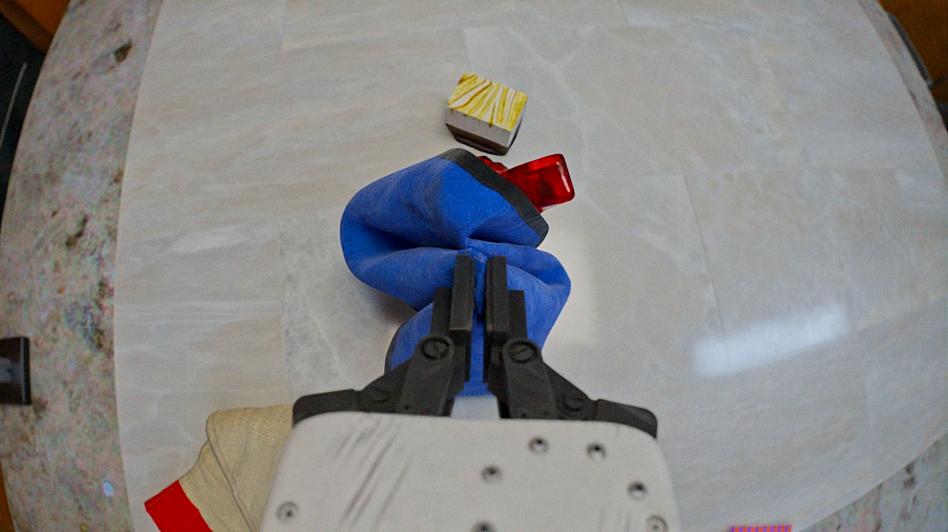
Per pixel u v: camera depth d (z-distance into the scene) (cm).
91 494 26.8
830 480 29.7
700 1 40.7
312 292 31.5
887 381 32.0
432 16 37.7
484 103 31.7
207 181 33.1
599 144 35.4
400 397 12.7
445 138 34.8
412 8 37.9
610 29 38.5
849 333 32.9
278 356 30.4
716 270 33.5
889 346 32.8
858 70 41.1
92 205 32.3
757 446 30.3
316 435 10.9
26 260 30.8
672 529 9.0
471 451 10.6
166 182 32.9
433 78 36.1
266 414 27.3
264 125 34.4
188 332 30.3
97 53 36.3
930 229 36.5
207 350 30.1
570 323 31.9
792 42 40.7
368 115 35.0
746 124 37.0
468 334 14.8
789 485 29.6
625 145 35.5
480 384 26.1
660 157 35.5
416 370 13.5
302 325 31.0
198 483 27.0
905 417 31.2
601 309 32.3
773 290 33.4
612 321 32.1
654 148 35.6
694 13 40.1
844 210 35.8
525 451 10.6
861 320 33.2
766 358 32.0
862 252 34.9
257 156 33.8
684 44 38.8
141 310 30.5
